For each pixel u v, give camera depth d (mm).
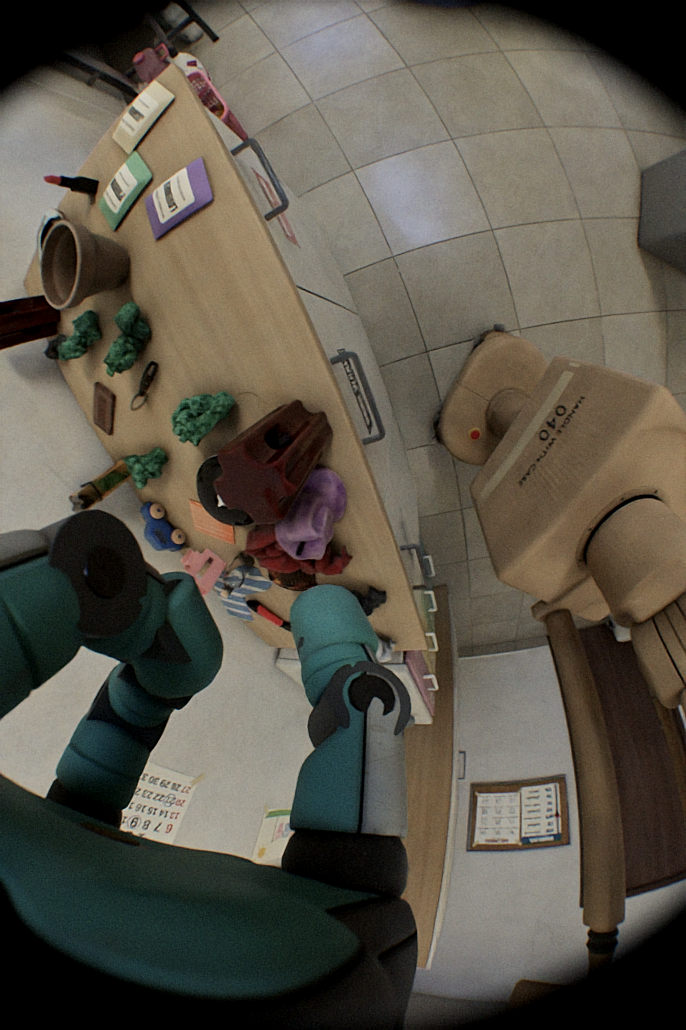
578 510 266
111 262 195
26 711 207
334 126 420
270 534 423
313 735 59
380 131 414
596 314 615
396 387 1045
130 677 53
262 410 335
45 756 198
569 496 273
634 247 379
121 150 113
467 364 740
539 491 335
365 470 356
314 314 346
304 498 324
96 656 360
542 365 638
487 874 635
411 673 713
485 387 736
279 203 316
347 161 518
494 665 1871
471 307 779
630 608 187
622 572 206
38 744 198
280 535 308
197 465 417
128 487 508
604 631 1533
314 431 274
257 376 308
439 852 524
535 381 673
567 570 322
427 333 884
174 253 219
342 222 683
